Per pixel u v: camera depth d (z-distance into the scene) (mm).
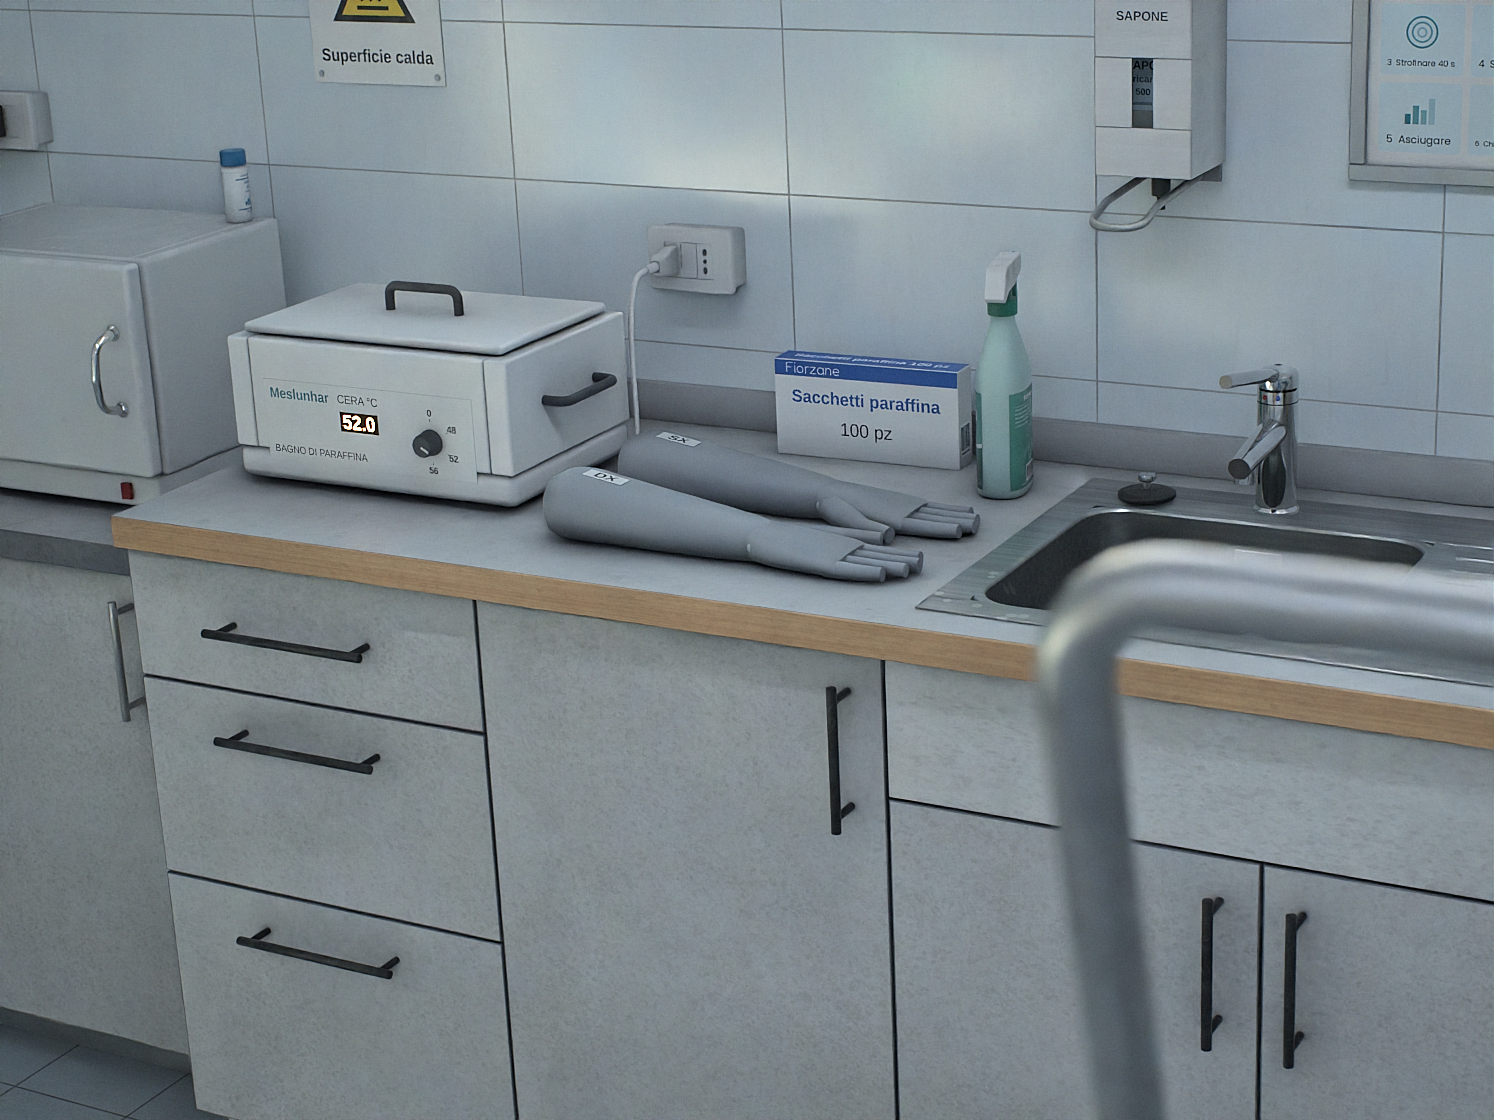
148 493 3510
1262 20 2953
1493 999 2530
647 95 3360
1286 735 2552
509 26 3428
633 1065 3073
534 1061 3146
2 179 3930
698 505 2941
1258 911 2623
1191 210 3058
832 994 2905
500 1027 3156
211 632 3138
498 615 2973
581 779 2985
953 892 2790
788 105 3268
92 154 3832
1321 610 674
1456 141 2884
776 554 2869
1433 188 2917
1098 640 711
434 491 3159
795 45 3240
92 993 3714
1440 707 2447
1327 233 2989
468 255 3566
